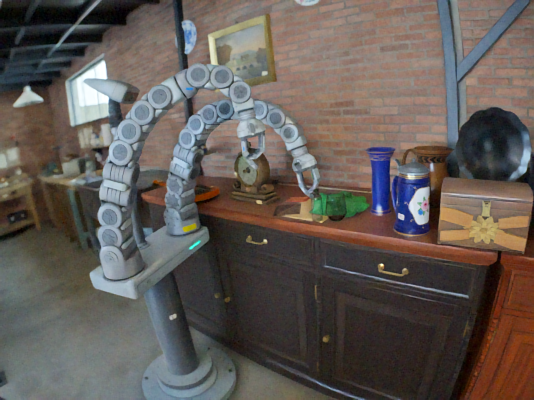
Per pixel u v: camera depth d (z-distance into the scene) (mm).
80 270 3008
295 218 1238
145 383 1489
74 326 2059
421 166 917
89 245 3696
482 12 1016
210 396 1402
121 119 1199
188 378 1425
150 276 1127
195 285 1872
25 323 2049
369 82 1462
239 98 962
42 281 2773
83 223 3643
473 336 1412
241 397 1436
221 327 1829
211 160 2364
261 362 1652
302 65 1667
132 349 1833
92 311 2267
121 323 2115
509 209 721
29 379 1462
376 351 1148
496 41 1021
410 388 1080
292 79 1733
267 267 1411
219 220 1531
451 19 1105
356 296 1142
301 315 1369
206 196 1598
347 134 1623
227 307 1719
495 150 965
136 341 1914
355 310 1165
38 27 2028
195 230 1464
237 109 978
